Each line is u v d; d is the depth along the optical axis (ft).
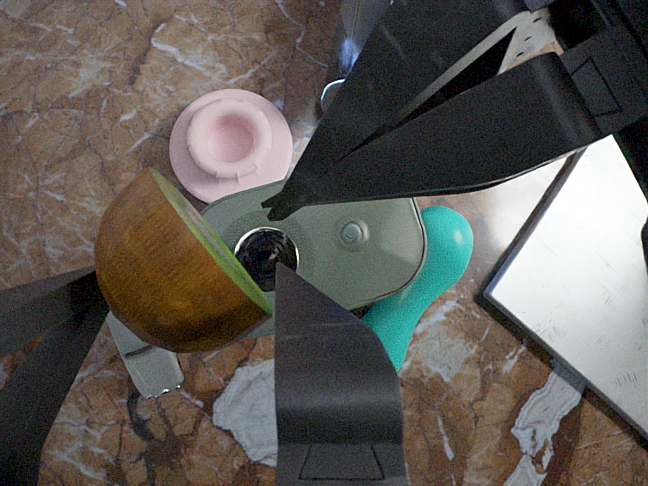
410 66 0.312
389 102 0.326
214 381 1.233
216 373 1.236
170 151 1.238
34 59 1.247
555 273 1.330
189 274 0.363
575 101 0.271
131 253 0.364
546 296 1.320
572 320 1.324
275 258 0.833
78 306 0.406
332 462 0.222
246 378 1.245
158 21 1.303
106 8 1.287
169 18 1.308
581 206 1.362
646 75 0.279
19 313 0.327
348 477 0.215
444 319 1.327
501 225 1.376
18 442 0.326
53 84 1.248
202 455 1.211
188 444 1.209
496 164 0.297
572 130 0.270
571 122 0.270
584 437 1.351
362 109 0.338
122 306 0.378
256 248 0.825
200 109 1.180
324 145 0.360
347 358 0.256
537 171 1.408
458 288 1.341
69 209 1.225
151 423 1.202
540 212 1.372
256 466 1.225
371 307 1.216
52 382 0.370
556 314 1.319
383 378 0.237
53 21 1.264
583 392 1.363
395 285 0.852
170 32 1.305
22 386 0.362
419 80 0.312
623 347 1.339
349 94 0.339
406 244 0.862
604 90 0.285
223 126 1.260
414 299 1.129
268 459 1.231
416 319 1.165
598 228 1.363
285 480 0.214
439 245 1.060
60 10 1.269
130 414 1.197
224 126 1.260
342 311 0.329
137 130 1.268
